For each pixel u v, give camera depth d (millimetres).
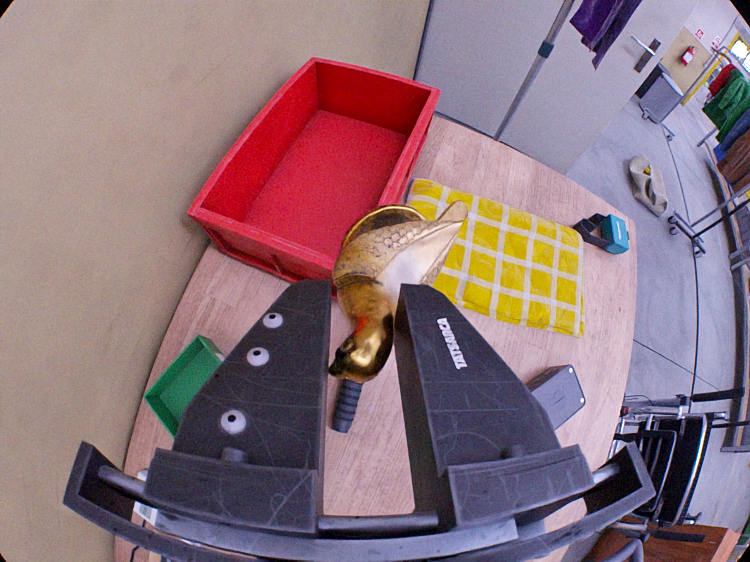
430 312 103
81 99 130
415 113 422
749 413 951
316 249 406
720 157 1868
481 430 67
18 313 130
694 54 1627
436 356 87
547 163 1586
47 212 144
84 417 231
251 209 417
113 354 279
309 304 101
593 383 391
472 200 454
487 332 404
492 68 1220
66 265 183
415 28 994
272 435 62
